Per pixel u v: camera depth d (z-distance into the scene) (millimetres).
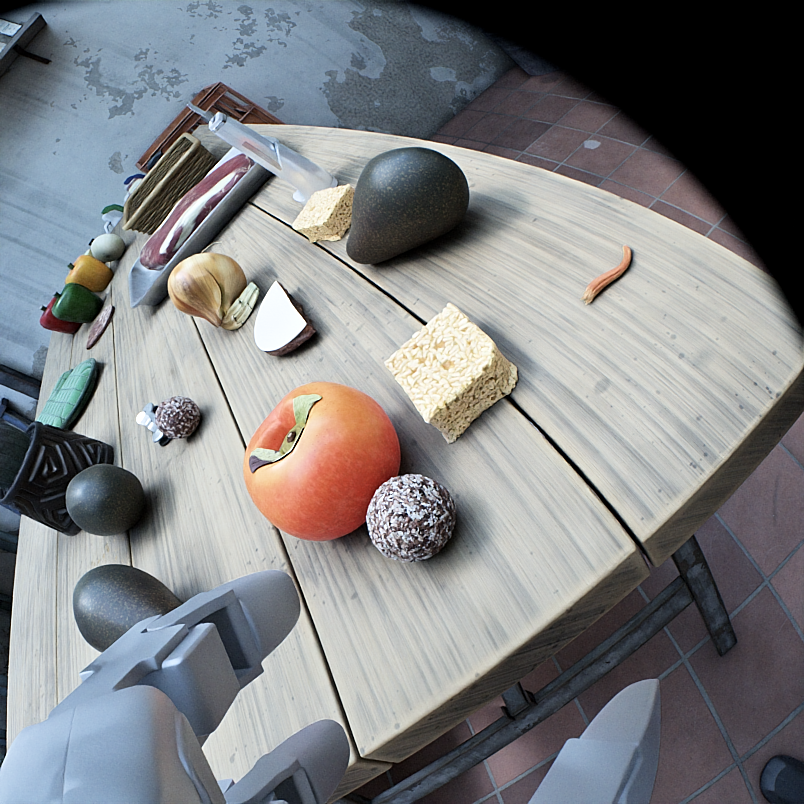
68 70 1206
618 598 192
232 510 390
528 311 230
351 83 1374
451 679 221
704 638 655
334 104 1451
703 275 147
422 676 233
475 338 228
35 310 1954
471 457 243
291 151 400
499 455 230
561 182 219
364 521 272
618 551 175
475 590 224
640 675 738
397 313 311
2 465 567
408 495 222
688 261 153
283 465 255
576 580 187
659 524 162
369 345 324
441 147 316
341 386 261
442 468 256
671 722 669
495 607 214
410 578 254
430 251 300
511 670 214
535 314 227
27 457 561
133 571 374
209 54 1243
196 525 423
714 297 143
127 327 783
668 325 164
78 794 77
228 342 484
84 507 452
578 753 82
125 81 1291
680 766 633
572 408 203
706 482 148
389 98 1425
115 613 351
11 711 649
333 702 269
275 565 336
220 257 447
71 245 1780
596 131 919
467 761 750
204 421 468
